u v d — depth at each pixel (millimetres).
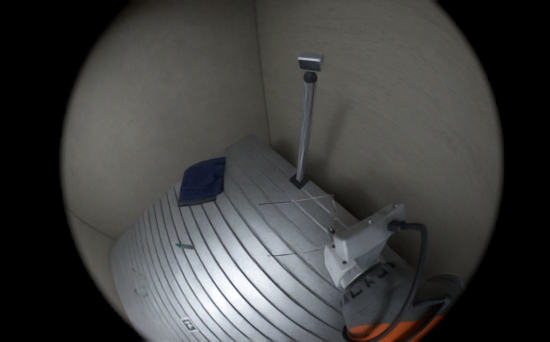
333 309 199
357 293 74
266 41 626
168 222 383
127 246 232
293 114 920
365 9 159
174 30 265
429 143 279
